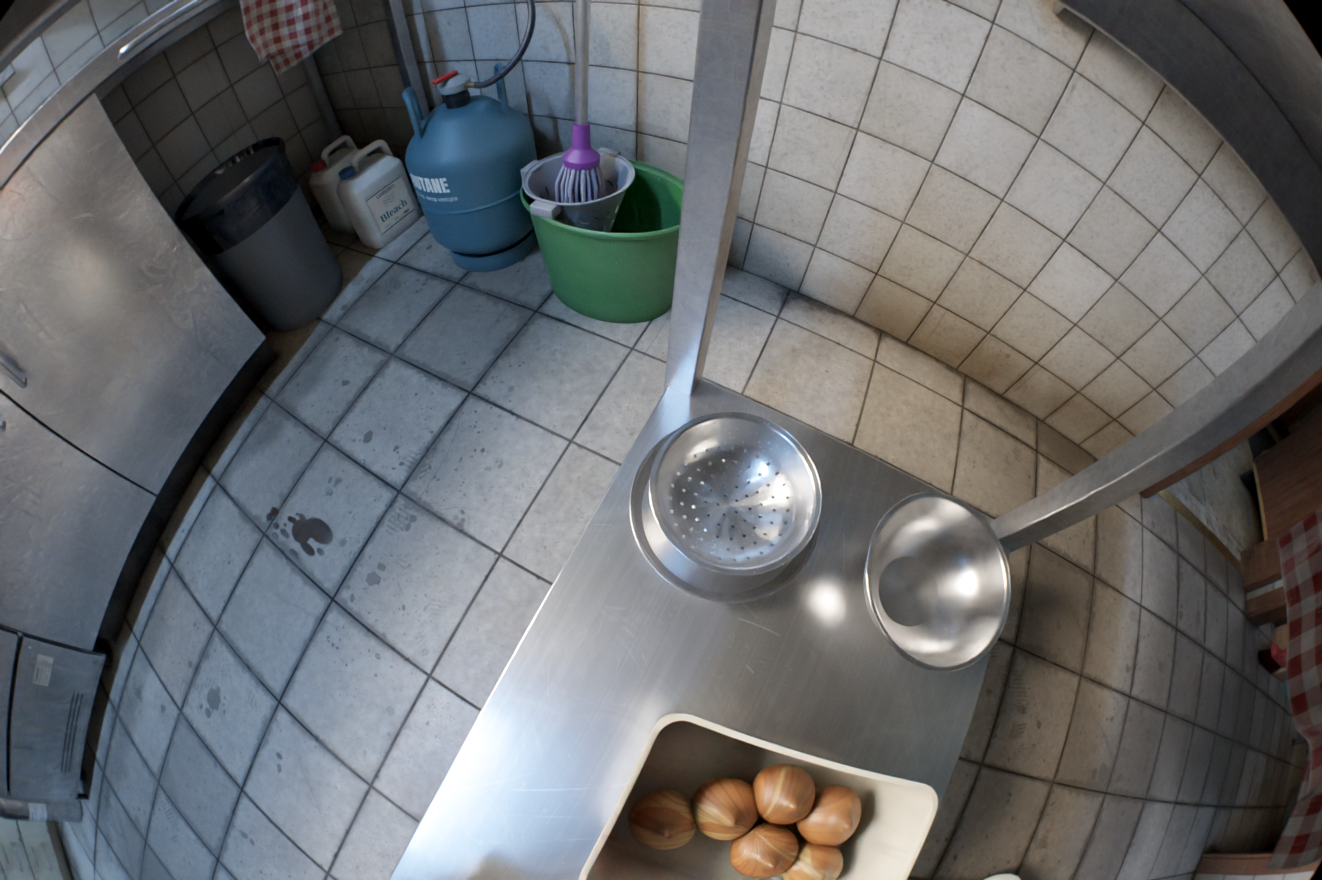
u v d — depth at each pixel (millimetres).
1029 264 654
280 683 629
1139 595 721
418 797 575
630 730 422
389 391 901
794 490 492
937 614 467
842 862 314
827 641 464
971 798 571
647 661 454
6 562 241
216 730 561
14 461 262
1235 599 674
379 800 562
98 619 496
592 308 953
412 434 858
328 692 636
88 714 433
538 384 913
